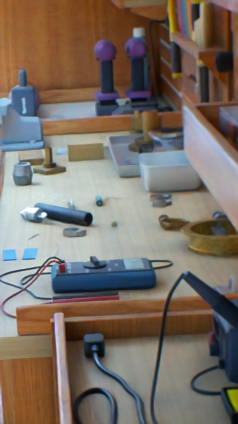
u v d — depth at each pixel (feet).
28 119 10.237
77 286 6.010
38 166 9.359
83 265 6.107
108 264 6.131
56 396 5.424
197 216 7.419
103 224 7.386
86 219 7.428
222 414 4.428
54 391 5.423
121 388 4.745
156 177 8.105
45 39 12.645
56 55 12.693
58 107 12.407
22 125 10.162
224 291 5.856
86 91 12.676
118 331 5.319
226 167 3.688
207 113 4.704
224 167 3.730
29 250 6.891
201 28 8.108
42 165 9.092
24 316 5.415
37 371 5.495
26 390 5.525
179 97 10.997
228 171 3.653
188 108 4.629
